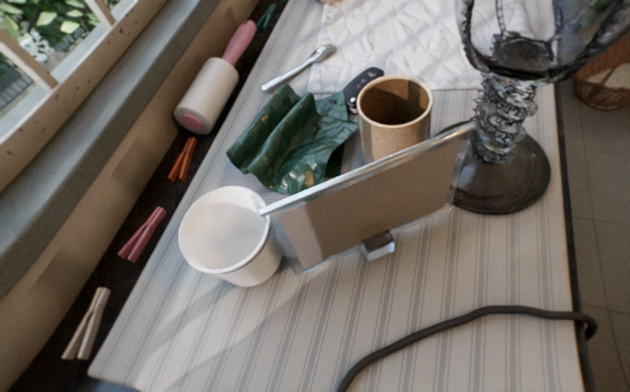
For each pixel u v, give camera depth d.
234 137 0.502
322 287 0.369
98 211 0.429
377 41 0.572
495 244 0.370
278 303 0.367
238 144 0.433
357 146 0.464
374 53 0.557
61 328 0.397
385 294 0.357
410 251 0.378
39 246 0.360
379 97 0.416
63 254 0.394
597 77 1.605
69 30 3.724
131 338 0.367
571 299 0.344
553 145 0.425
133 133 0.464
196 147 0.518
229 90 0.540
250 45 0.635
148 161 0.494
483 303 0.341
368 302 0.355
